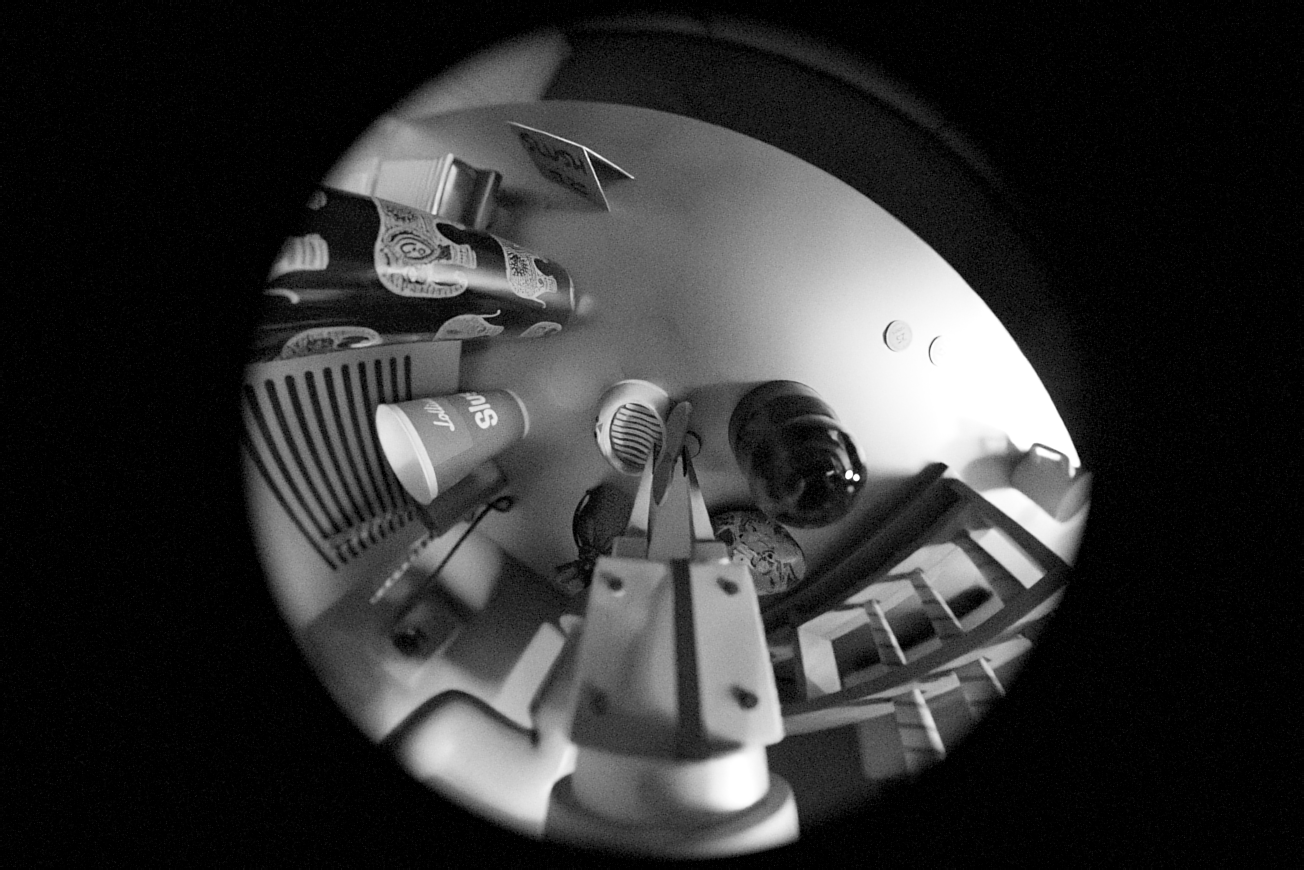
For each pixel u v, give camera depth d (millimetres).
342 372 106
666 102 554
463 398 179
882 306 127
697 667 55
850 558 190
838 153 503
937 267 103
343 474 130
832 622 192
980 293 509
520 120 125
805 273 135
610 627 67
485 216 147
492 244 98
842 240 120
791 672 316
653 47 431
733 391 178
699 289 158
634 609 73
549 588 399
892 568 153
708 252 147
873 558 183
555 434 241
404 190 111
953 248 494
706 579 85
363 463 148
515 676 251
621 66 493
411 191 112
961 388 124
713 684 54
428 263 68
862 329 137
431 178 105
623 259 162
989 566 90
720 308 159
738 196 126
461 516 229
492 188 134
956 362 120
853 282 128
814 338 149
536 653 295
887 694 91
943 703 113
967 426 131
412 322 75
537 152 112
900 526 165
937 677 76
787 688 347
